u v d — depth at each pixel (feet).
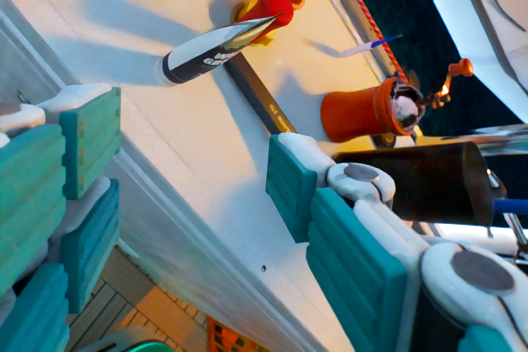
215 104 1.242
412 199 1.244
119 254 3.175
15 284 0.166
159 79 1.082
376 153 1.478
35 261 0.175
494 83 5.095
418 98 1.407
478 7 4.358
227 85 1.307
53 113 0.188
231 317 1.988
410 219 1.302
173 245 1.545
